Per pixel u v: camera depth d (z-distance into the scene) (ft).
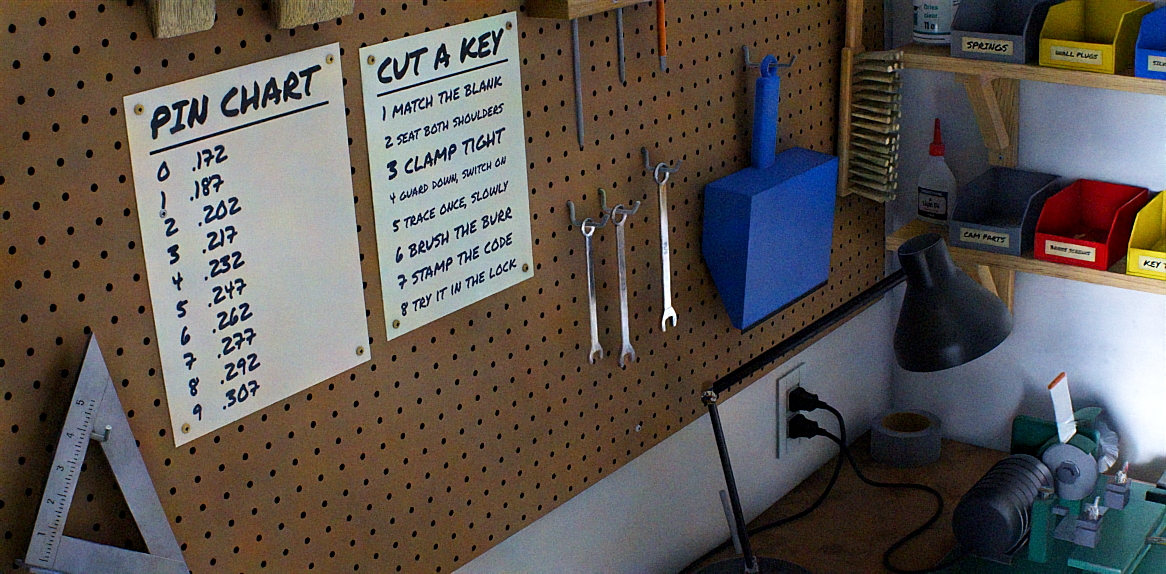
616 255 4.952
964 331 5.019
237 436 3.825
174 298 3.588
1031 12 5.771
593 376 5.071
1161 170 6.062
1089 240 6.142
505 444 4.742
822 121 6.096
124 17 3.335
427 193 4.271
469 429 4.587
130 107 3.390
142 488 3.490
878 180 6.123
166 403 3.616
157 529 3.544
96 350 3.326
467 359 4.530
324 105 3.896
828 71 6.076
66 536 3.328
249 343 3.810
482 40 4.356
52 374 3.322
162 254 3.537
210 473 3.765
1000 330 5.051
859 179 6.235
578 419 5.040
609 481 5.377
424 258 4.303
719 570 5.766
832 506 6.351
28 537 3.240
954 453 6.762
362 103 4.011
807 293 5.859
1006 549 5.478
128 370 3.505
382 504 4.317
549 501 4.979
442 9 4.203
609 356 5.129
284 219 3.845
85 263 3.357
